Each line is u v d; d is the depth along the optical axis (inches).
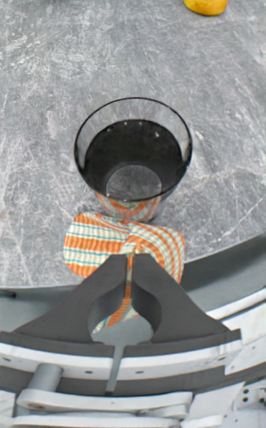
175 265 5.66
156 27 15.92
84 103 14.13
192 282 23.35
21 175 12.50
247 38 12.22
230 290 19.67
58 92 15.41
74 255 8.79
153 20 16.48
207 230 7.41
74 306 3.50
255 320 7.78
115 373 18.06
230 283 20.38
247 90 10.33
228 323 9.06
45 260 9.20
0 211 11.50
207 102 11.03
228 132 9.57
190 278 23.87
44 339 2.63
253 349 5.70
